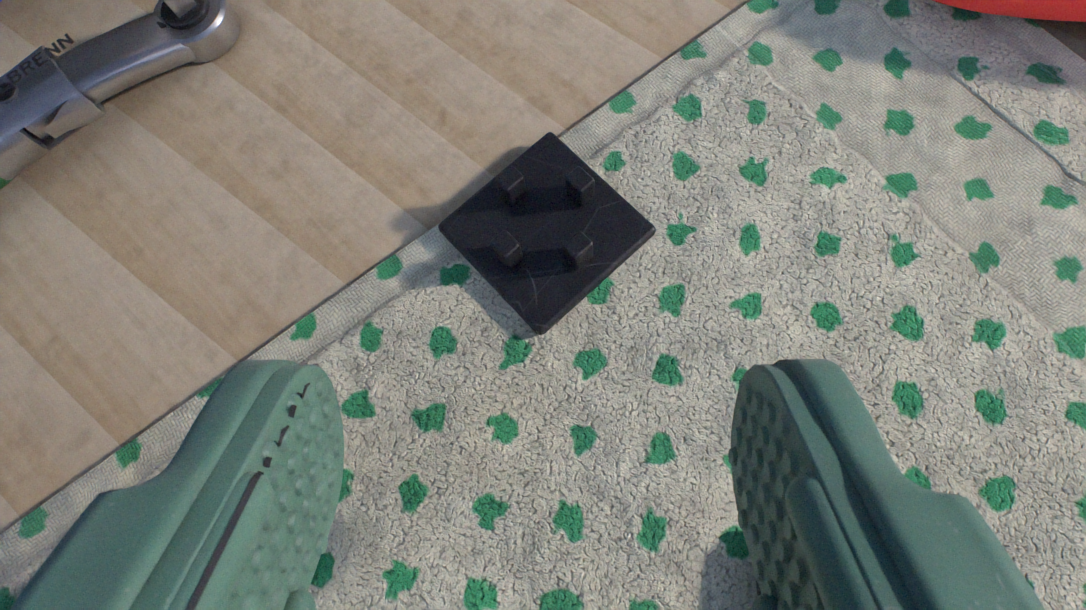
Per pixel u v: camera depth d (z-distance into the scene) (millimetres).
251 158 174
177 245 168
